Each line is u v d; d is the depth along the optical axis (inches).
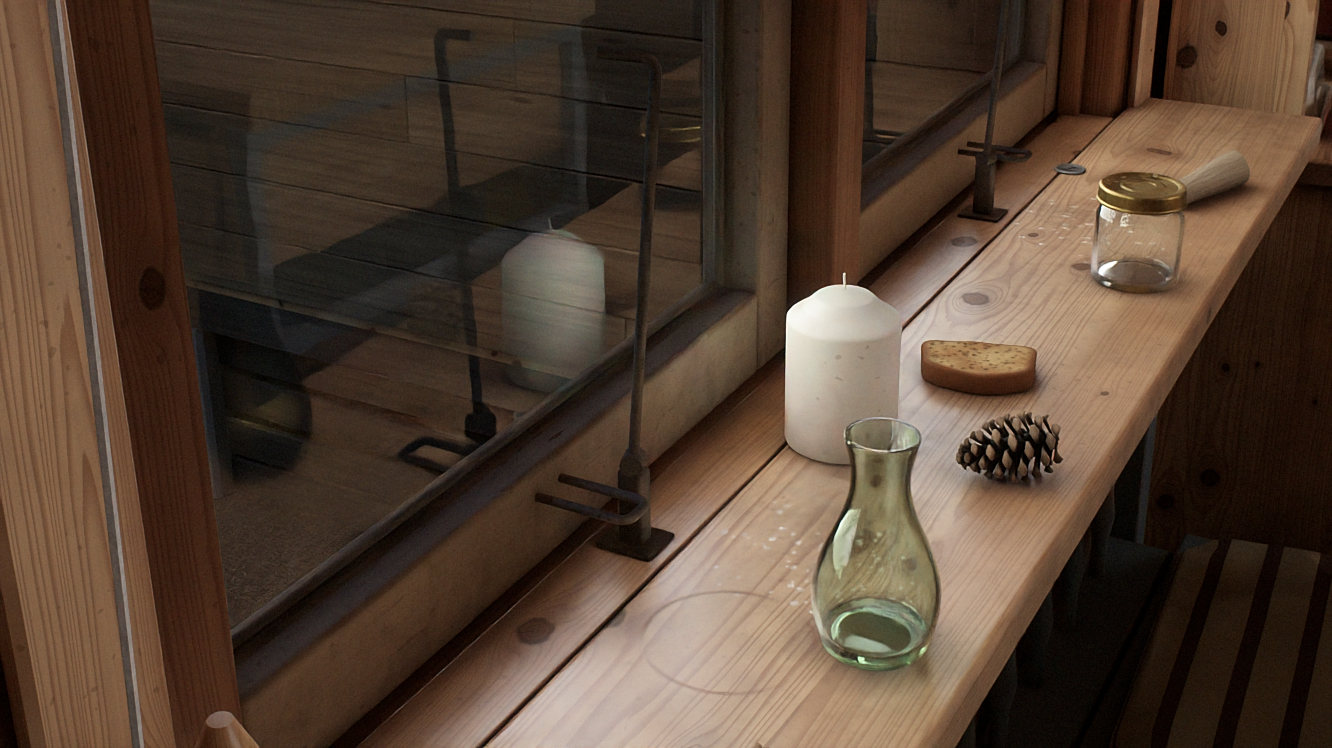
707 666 29.71
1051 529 33.72
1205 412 67.16
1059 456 35.01
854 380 35.60
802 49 39.26
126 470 18.90
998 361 40.01
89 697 19.00
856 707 28.48
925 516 34.34
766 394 39.87
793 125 40.07
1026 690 57.75
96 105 18.31
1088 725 56.72
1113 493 62.92
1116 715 56.31
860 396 35.75
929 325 43.37
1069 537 34.13
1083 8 58.88
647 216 30.90
